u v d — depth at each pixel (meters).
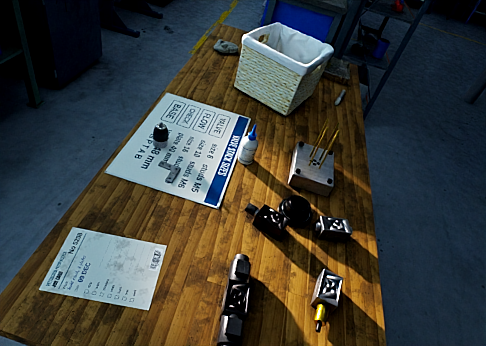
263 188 0.936
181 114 1.096
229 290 0.648
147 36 3.356
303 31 2.623
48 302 0.607
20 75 2.408
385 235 2.092
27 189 1.779
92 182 0.825
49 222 1.669
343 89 1.482
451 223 2.303
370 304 0.745
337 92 1.448
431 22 6.277
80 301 0.620
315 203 0.936
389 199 2.346
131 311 0.627
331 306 0.687
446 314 1.771
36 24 2.107
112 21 3.245
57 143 2.063
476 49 5.620
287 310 0.694
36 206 1.718
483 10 6.747
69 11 2.252
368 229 0.908
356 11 2.357
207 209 0.841
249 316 0.669
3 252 1.511
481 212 2.462
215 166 0.955
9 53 1.914
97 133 2.202
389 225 2.162
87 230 0.728
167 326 0.622
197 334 0.623
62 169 1.927
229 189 0.906
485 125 3.548
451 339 1.671
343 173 1.058
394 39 5.008
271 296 0.710
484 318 1.802
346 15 2.390
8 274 1.447
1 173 1.816
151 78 2.814
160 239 0.752
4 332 0.564
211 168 0.946
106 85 2.609
